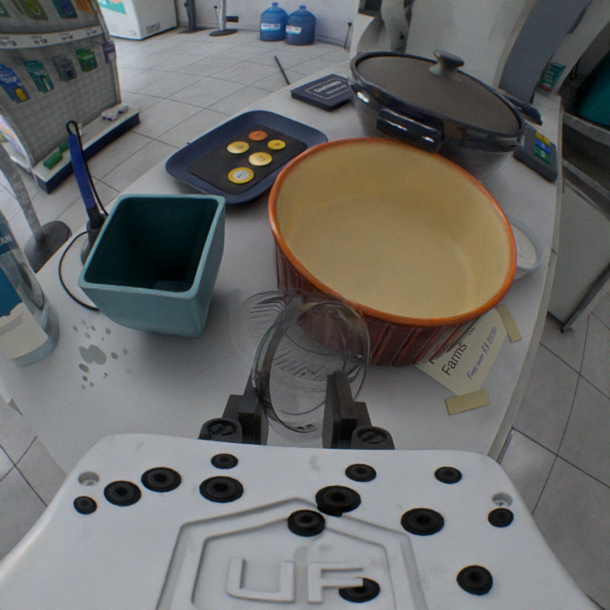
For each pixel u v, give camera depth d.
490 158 0.352
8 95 1.356
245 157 0.431
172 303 0.236
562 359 1.378
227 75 2.444
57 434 0.256
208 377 0.298
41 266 1.429
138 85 2.431
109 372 0.292
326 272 0.348
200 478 0.069
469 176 0.329
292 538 0.057
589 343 1.429
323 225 0.377
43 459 1.023
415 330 0.255
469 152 0.343
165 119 2.076
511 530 0.053
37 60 1.370
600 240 1.048
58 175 1.707
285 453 0.081
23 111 1.421
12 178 1.097
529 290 0.366
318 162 0.339
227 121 0.456
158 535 0.052
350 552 0.054
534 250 0.363
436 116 0.310
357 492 0.068
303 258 0.355
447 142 0.331
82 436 0.260
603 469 1.105
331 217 0.384
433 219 0.388
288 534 0.058
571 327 1.421
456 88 0.335
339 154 0.346
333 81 0.546
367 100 0.351
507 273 0.274
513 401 0.322
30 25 1.322
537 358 1.375
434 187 0.364
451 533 0.055
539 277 0.377
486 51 0.438
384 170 0.370
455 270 0.361
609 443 1.163
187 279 0.334
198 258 0.322
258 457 0.078
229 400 0.143
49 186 1.686
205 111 2.120
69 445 0.254
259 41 2.979
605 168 1.184
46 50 1.377
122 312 0.258
